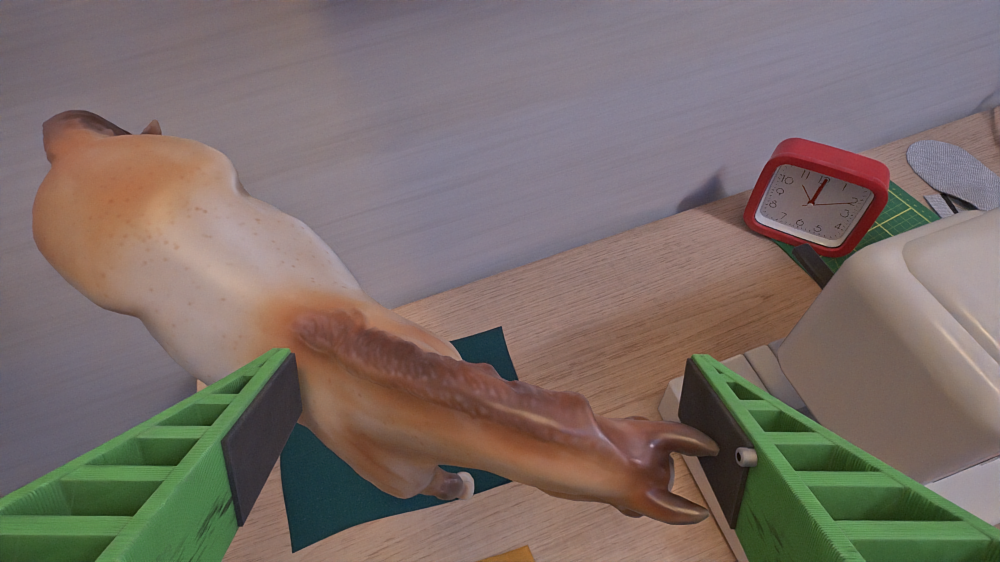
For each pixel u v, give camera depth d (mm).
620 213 645
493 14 393
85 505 80
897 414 267
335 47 372
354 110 416
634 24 441
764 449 89
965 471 405
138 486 79
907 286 251
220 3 327
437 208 532
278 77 375
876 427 285
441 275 621
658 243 634
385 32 376
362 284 585
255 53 357
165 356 567
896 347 254
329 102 403
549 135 506
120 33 322
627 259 625
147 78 347
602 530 469
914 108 684
